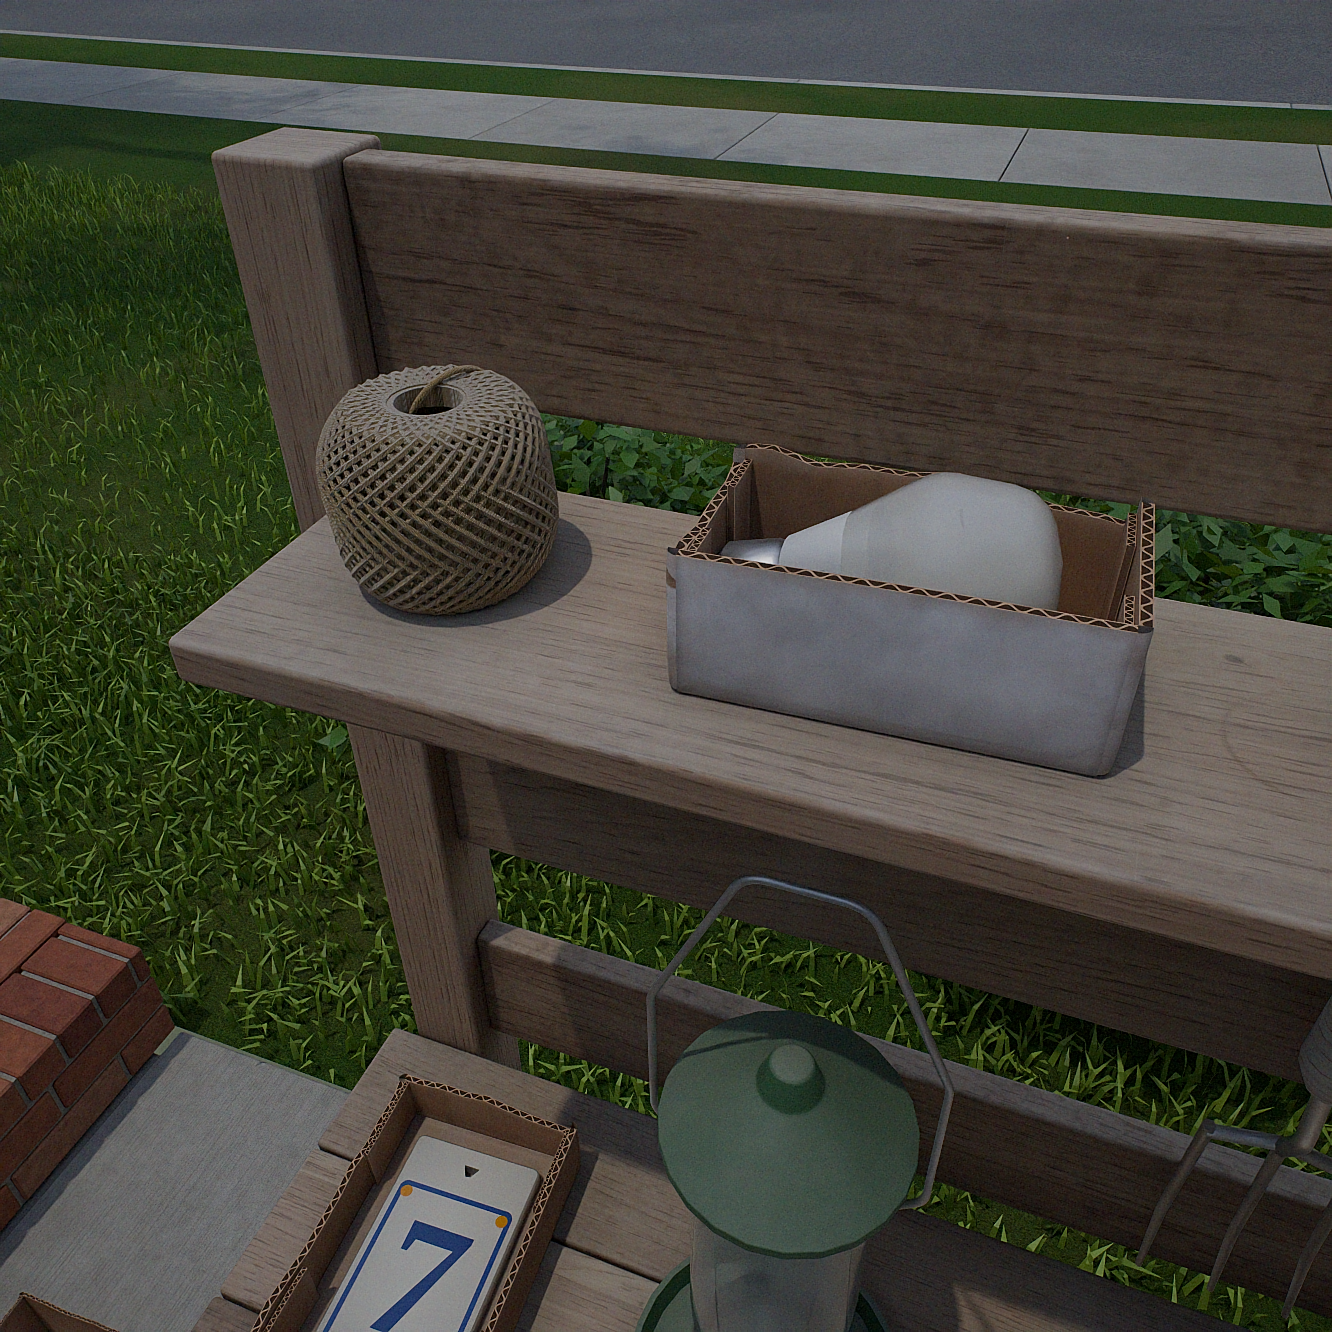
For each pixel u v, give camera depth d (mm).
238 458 3317
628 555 413
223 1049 1747
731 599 319
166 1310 1445
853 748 326
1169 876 286
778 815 317
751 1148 393
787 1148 390
